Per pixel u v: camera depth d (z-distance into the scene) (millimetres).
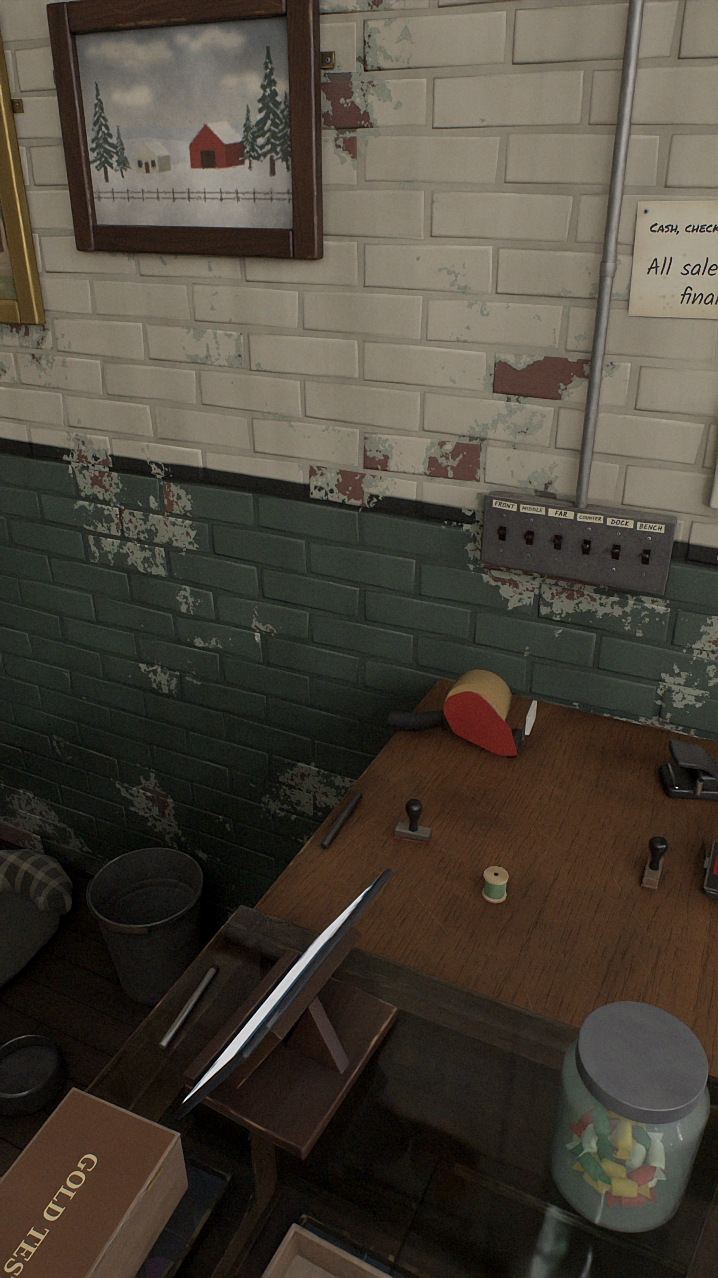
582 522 1387
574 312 1310
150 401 1716
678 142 1162
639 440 1346
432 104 1274
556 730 1500
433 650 1673
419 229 1356
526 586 1534
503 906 1139
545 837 1258
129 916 2192
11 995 2122
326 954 785
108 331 1687
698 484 1337
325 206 1403
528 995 1014
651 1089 678
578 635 1528
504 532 1446
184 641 1945
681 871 1195
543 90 1204
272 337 1541
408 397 1480
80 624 2072
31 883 2315
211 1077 744
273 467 1656
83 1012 2080
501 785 1365
